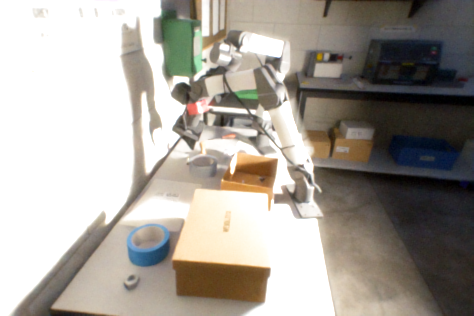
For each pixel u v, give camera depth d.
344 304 1.596
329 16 2.608
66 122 0.662
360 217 2.249
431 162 2.582
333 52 2.727
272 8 2.635
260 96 0.885
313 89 2.267
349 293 1.656
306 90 2.277
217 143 1.414
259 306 0.661
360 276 1.763
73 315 0.643
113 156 0.869
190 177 1.125
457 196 2.578
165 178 1.111
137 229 0.790
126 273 0.725
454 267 1.878
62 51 0.631
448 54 2.635
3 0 0.503
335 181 2.696
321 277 0.739
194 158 1.169
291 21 2.660
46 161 0.617
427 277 1.794
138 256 0.730
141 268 0.739
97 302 0.659
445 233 2.149
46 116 0.606
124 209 0.974
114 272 0.727
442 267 1.871
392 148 2.786
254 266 0.616
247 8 2.660
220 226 0.717
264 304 0.666
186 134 1.085
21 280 0.595
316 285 0.717
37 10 0.565
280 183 1.115
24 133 0.559
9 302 0.575
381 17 2.569
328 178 2.737
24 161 0.565
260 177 1.106
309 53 2.755
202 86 0.972
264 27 2.708
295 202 0.991
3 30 0.505
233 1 2.651
